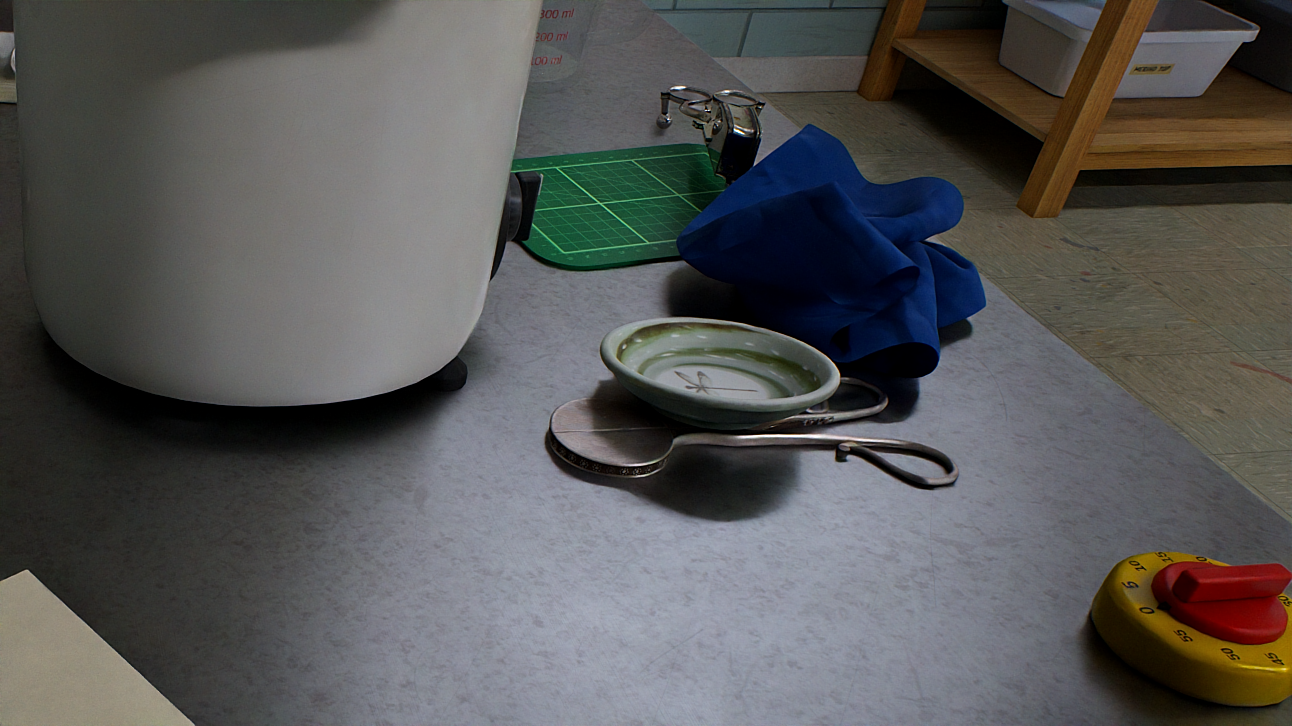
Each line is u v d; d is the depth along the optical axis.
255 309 0.528
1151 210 2.972
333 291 0.526
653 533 0.524
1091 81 2.741
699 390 0.585
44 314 0.589
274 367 0.544
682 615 0.487
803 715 0.450
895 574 0.510
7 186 0.753
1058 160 2.839
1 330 0.629
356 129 0.486
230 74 0.471
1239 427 2.287
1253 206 3.007
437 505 0.534
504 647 0.471
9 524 0.516
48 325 0.592
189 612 0.480
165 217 0.510
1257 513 0.548
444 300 0.554
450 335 0.571
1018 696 0.460
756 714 0.449
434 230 0.527
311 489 0.540
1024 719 0.452
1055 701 0.459
